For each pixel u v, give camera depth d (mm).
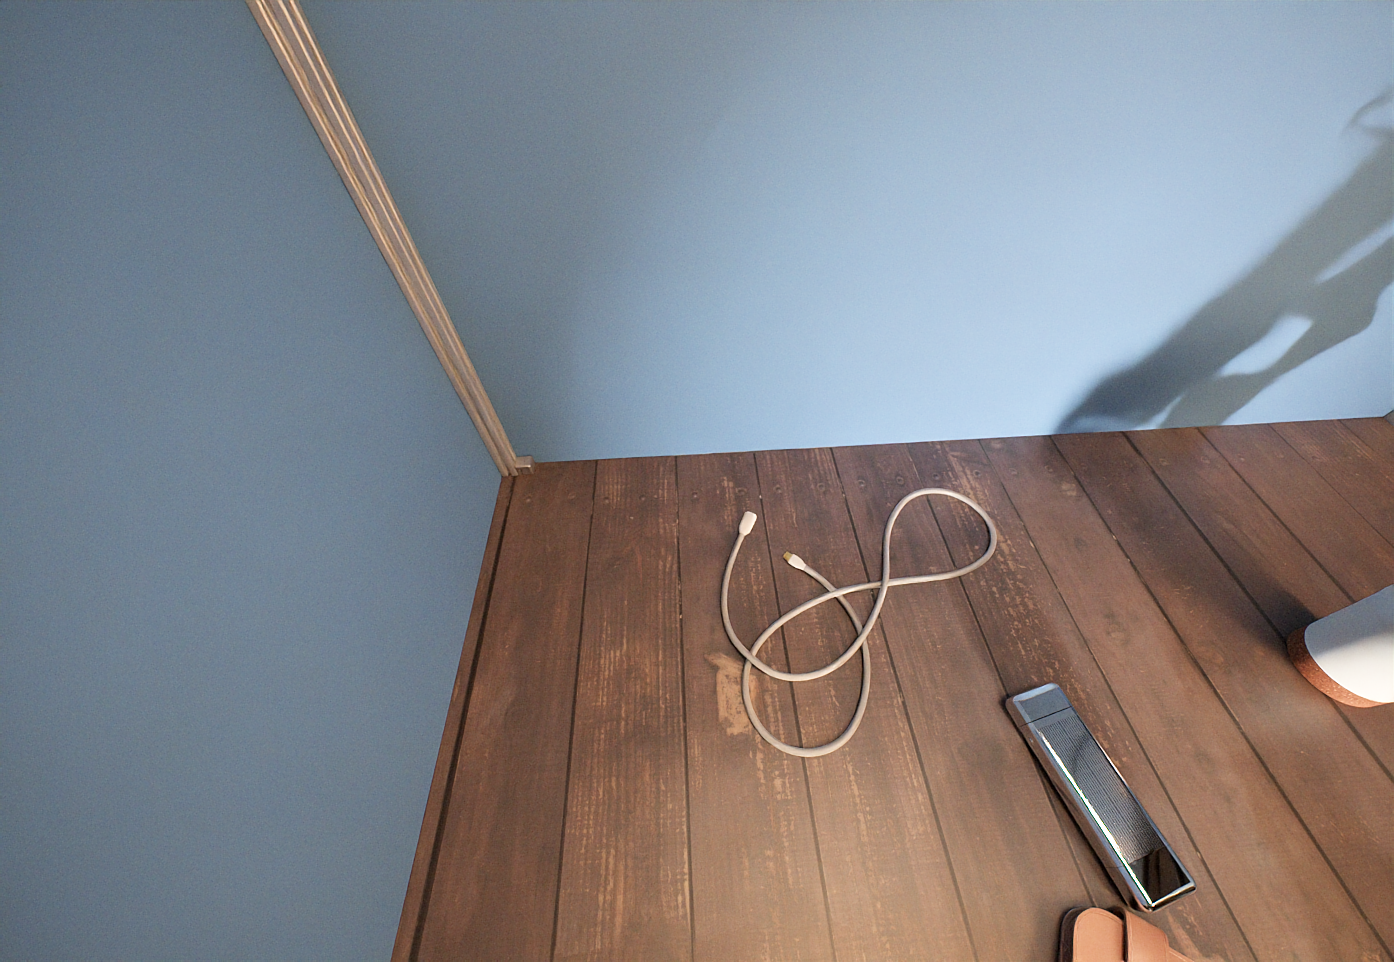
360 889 340
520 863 403
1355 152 415
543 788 434
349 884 330
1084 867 401
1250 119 390
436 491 472
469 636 515
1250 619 525
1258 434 684
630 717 468
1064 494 623
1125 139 395
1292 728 462
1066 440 678
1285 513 606
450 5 307
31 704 178
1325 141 406
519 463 632
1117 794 409
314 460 320
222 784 247
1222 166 416
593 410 587
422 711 428
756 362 547
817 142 381
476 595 543
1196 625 521
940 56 345
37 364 185
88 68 207
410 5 306
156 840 216
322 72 322
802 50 337
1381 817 420
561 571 560
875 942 374
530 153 374
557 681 488
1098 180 418
